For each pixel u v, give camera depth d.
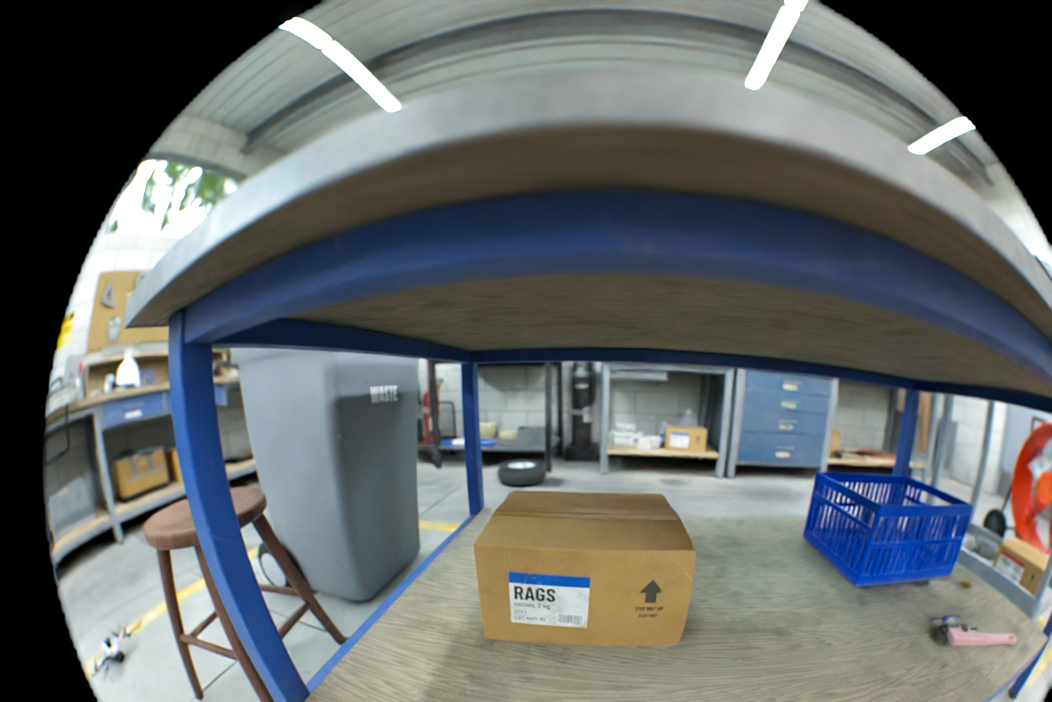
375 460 0.883
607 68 0.084
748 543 0.896
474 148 0.111
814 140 0.082
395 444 0.977
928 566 0.583
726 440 2.221
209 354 0.239
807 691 0.390
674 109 0.088
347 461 0.764
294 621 0.573
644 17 0.956
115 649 0.284
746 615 0.592
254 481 2.055
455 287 0.335
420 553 1.228
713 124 0.088
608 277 0.312
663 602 0.505
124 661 0.306
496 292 0.366
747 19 0.744
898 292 0.139
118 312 0.818
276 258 0.175
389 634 0.530
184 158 0.761
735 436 2.206
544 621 0.524
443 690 0.426
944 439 0.828
